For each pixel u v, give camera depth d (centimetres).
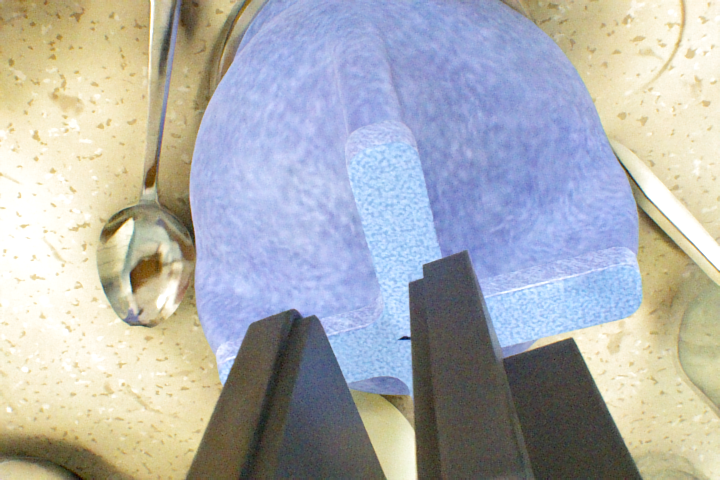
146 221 22.2
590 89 21.1
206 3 19.2
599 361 26.8
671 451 29.7
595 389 6.1
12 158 21.2
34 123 20.7
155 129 19.7
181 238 22.3
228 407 6.5
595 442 5.6
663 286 25.1
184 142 21.3
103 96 20.4
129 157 21.4
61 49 19.6
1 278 23.4
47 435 27.1
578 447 5.6
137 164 21.6
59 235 22.7
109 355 25.3
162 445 27.8
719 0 20.0
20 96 20.3
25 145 21.0
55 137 21.0
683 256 24.5
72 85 20.2
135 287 23.4
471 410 5.1
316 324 8.1
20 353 25.0
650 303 25.5
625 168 22.6
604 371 27.1
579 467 5.4
